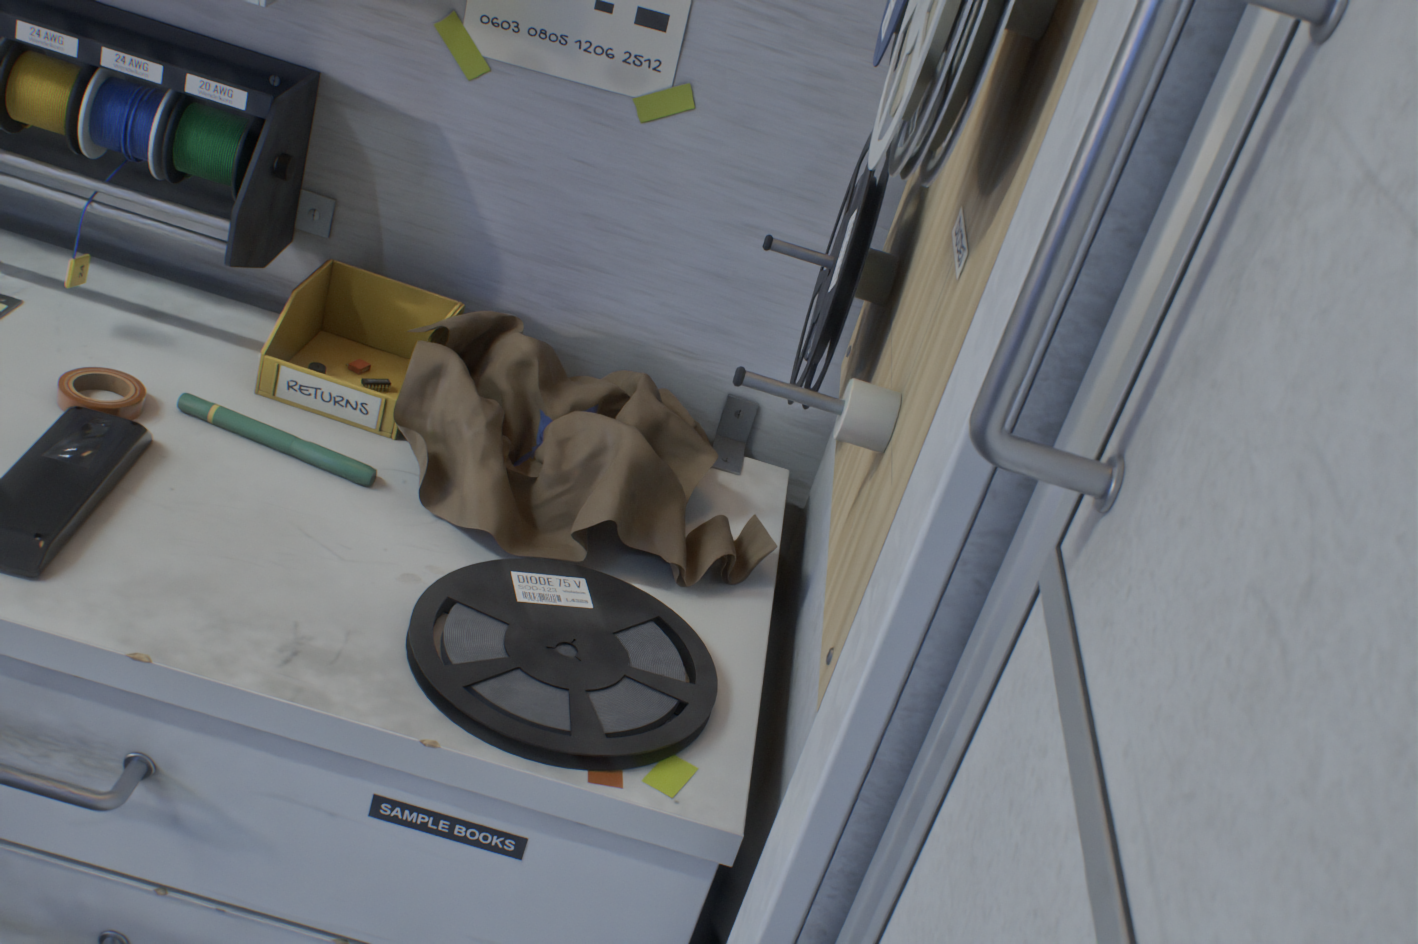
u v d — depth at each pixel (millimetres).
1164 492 467
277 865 863
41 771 847
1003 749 555
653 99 1093
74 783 849
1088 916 425
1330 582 341
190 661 811
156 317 1111
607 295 1163
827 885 688
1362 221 383
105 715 826
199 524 915
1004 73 775
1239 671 375
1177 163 533
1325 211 408
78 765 843
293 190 1125
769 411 1194
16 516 844
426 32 1087
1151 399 507
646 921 858
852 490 868
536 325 1179
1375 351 354
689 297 1158
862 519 798
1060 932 442
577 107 1102
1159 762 408
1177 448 468
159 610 839
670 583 1007
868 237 903
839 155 1101
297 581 896
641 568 1013
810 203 1118
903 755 654
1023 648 569
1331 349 378
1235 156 493
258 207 1053
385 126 1120
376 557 938
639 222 1136
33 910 894
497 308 1176
